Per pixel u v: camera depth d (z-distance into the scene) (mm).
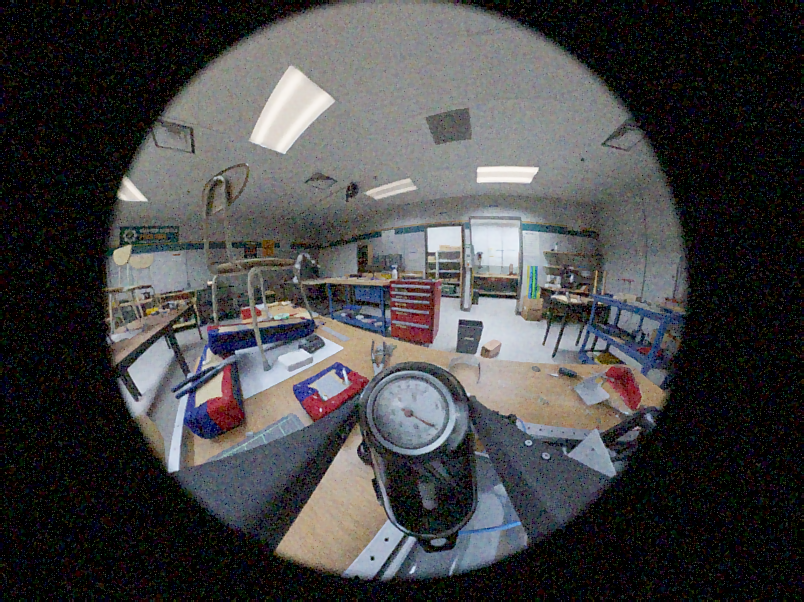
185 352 745
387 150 1540
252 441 121
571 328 1535
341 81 450
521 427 134
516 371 360
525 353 1337
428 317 1676
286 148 1084
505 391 294
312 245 5225
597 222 1252
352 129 1076
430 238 5318
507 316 2702
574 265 1801
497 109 607
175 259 1097
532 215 2171
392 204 3655
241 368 327
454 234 4869
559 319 2017
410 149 1518
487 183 2138
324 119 840
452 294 4876
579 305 855
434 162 1792
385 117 942
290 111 598
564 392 195
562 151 693
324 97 572
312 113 716
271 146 944
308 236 4993
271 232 3610
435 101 699
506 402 255
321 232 5404
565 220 1747
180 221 1045
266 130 689
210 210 242
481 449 156
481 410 51
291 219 3727
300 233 4649
